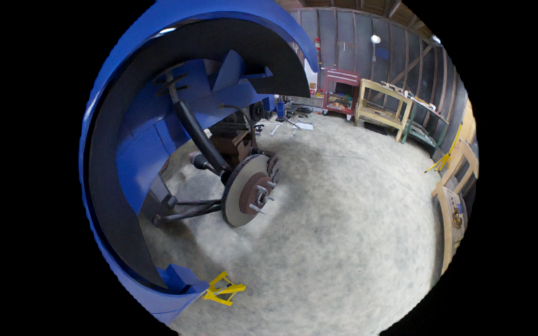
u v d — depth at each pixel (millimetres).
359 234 632
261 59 321
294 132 1584
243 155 1110
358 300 278
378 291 269
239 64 341
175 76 228
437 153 897
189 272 225
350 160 1178
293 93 490
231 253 604
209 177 1096
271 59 314
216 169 386
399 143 1400
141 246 105
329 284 425
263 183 428
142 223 609
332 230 693
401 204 705
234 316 261
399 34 631
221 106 436
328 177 1037
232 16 151
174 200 393
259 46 236
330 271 489
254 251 624
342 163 1153
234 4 55
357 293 322
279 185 1007
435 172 831
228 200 325
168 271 159
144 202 262
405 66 1075
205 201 462
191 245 601
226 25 99
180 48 110
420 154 1168
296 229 729
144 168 228
